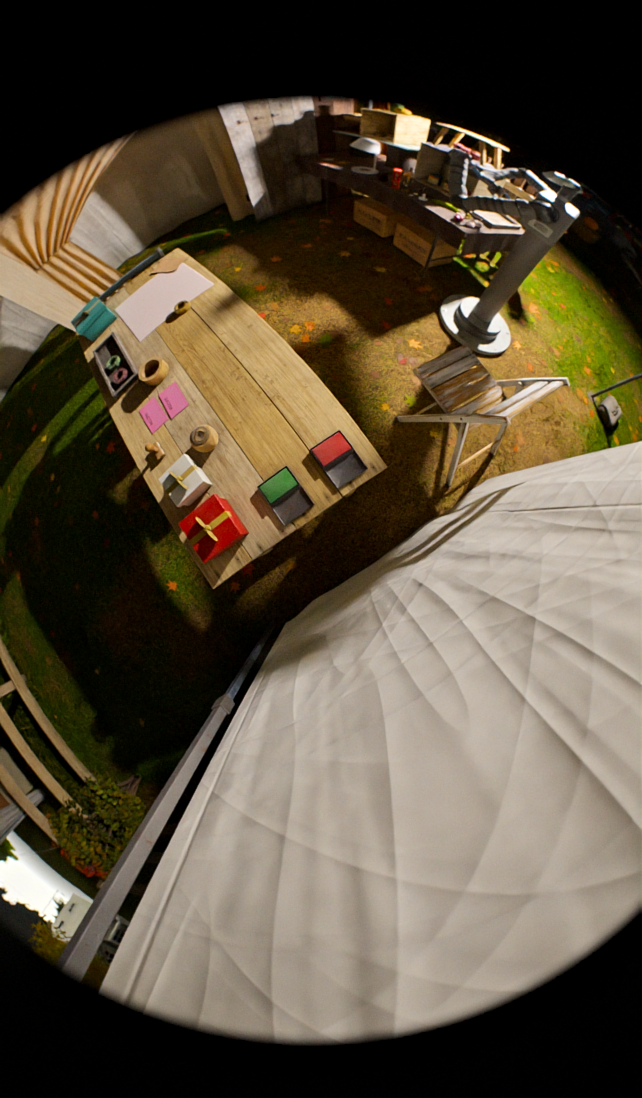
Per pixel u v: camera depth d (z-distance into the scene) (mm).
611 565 291
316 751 419
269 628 1491
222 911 164
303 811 299
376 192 668
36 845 3556
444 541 1048
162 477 787
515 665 310
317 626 1153
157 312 770
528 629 342
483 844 142
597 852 57
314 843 236
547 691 236
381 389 1473
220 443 844
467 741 267
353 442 820
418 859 163
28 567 1809
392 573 1116
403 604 765
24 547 1780
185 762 526
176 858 273
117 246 1049
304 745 455
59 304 760
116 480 1645
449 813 196
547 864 83
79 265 775
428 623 581
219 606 1716
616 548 306
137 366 813
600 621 238
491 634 401
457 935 67
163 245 1289
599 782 108
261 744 532
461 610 531
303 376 797
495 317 1186
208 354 799
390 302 1359
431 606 638
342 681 604
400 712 397
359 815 252
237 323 774
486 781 203
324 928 118
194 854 279
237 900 179
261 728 596
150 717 1883
